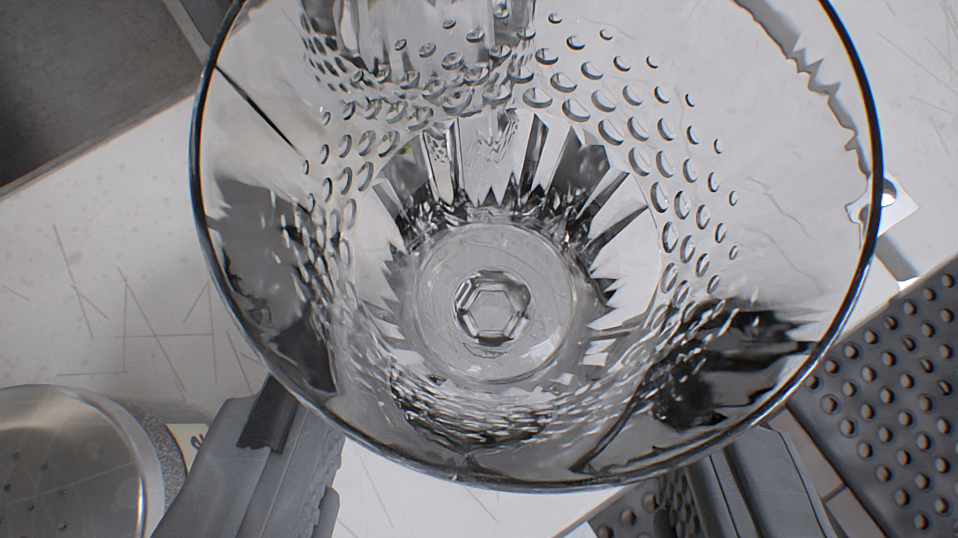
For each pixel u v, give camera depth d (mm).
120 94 476
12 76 479
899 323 1195
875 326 1194
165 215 290
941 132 301
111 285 283
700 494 98
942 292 1209
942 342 1188
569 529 277
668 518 120
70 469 177
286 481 96
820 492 1139
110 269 284
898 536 1112
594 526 1113
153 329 278
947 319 1209
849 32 313
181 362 275
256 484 95
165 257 285
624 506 1120
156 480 187
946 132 301
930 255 288
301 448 102
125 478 179
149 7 492
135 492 179
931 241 289
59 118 471
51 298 281
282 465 98
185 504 91
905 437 1149
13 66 481
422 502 263
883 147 299
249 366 275
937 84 307
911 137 300
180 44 486
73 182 293
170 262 285
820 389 1167
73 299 281
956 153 299
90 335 278
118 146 297
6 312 280
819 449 1155
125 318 279
